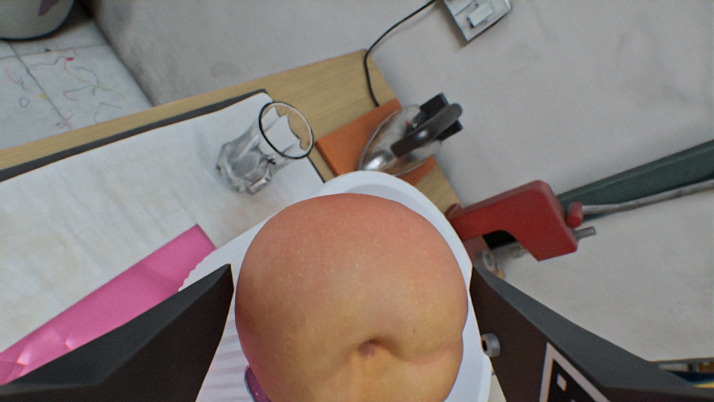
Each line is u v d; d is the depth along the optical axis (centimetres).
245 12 95.6
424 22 75.1
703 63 57.4
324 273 9.8
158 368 8.5
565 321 8.9
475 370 30.0
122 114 123.3
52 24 111.1
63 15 112.3
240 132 48.6
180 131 43.1
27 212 31.3
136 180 38.0
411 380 10.7
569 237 63.3
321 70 67.3
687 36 57.0
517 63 69.9
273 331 9.9
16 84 106.4
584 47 63.9
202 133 44.9
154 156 40.1
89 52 123.2
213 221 41.9
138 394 7.9
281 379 10.2
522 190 64.9
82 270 32.4
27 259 30.3
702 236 66.8
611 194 70.9
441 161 85.8
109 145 37.4
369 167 60.2
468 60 73.9
